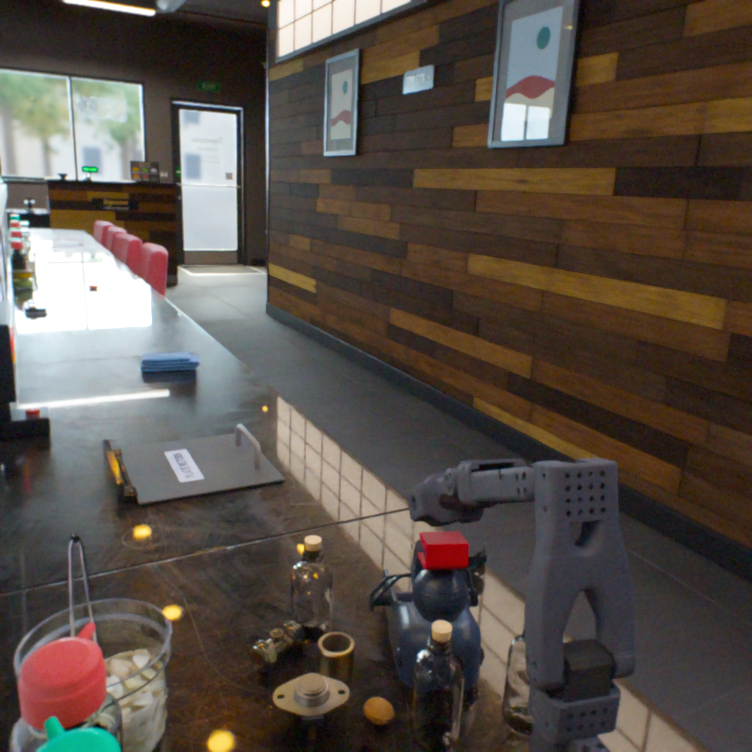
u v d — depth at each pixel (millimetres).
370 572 762
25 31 7641
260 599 703
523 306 2983
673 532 2352
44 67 7813
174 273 7527
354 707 563
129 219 7166
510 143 2922
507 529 2380
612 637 427
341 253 4615
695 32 2137
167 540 809
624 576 427
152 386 1403
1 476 956
